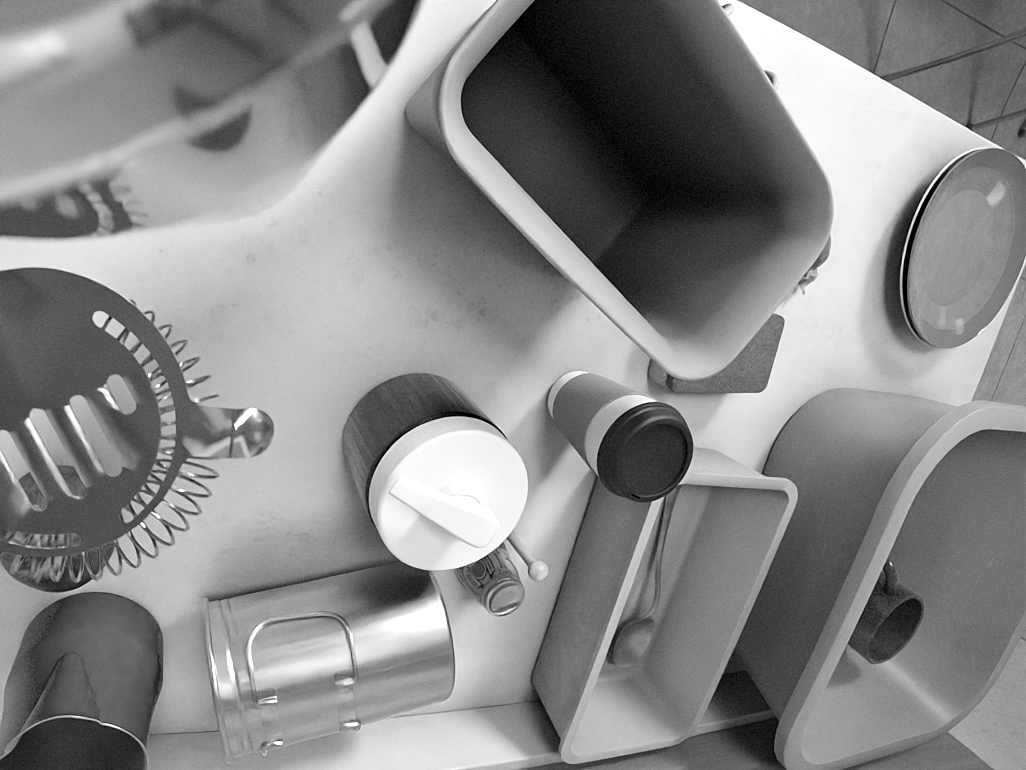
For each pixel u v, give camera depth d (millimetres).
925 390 676
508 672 571
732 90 317
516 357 470
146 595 421
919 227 549
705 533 584
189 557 424
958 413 463
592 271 318
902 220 579
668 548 593
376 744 505
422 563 380
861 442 523
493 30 259
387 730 521
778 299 358
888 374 641
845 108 513
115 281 356
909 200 575
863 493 502
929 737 630
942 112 1805
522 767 530
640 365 516
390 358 433
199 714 466
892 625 662
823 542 532
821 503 540
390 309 422
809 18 1529
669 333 375
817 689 500
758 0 1461
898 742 605
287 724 377
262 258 382
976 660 650
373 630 402
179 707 457
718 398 561
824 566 526
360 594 417
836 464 533
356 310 414
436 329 439
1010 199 604
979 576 654
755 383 526
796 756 527
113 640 374
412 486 331
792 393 594
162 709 452
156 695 387
